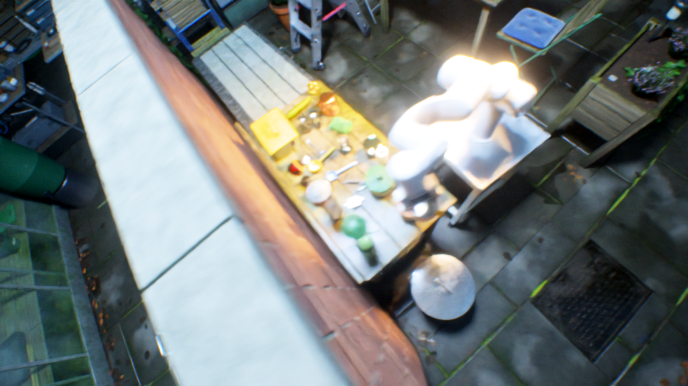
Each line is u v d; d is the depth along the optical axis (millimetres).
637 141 1722
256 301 324
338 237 1038
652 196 1584
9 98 2039
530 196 1735
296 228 998
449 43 2336
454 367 1477
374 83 2326
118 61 585
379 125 2157
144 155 453
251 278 336
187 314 334
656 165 1643
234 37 1982
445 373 1478
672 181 1589
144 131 476
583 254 1552
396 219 1020
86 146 2800
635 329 1364
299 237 919
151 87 523
